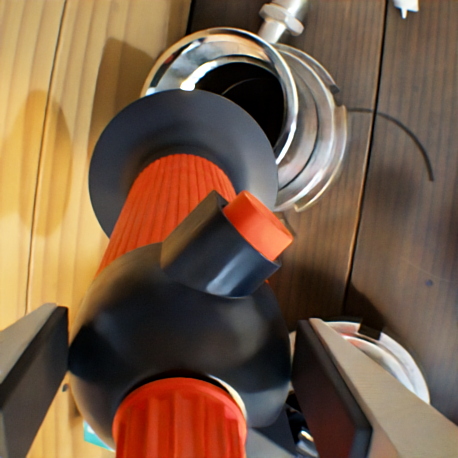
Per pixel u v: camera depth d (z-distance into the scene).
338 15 0.322
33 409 0.058
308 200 0.297
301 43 0.332
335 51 0.324
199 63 0.270
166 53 0.251
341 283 0.331
